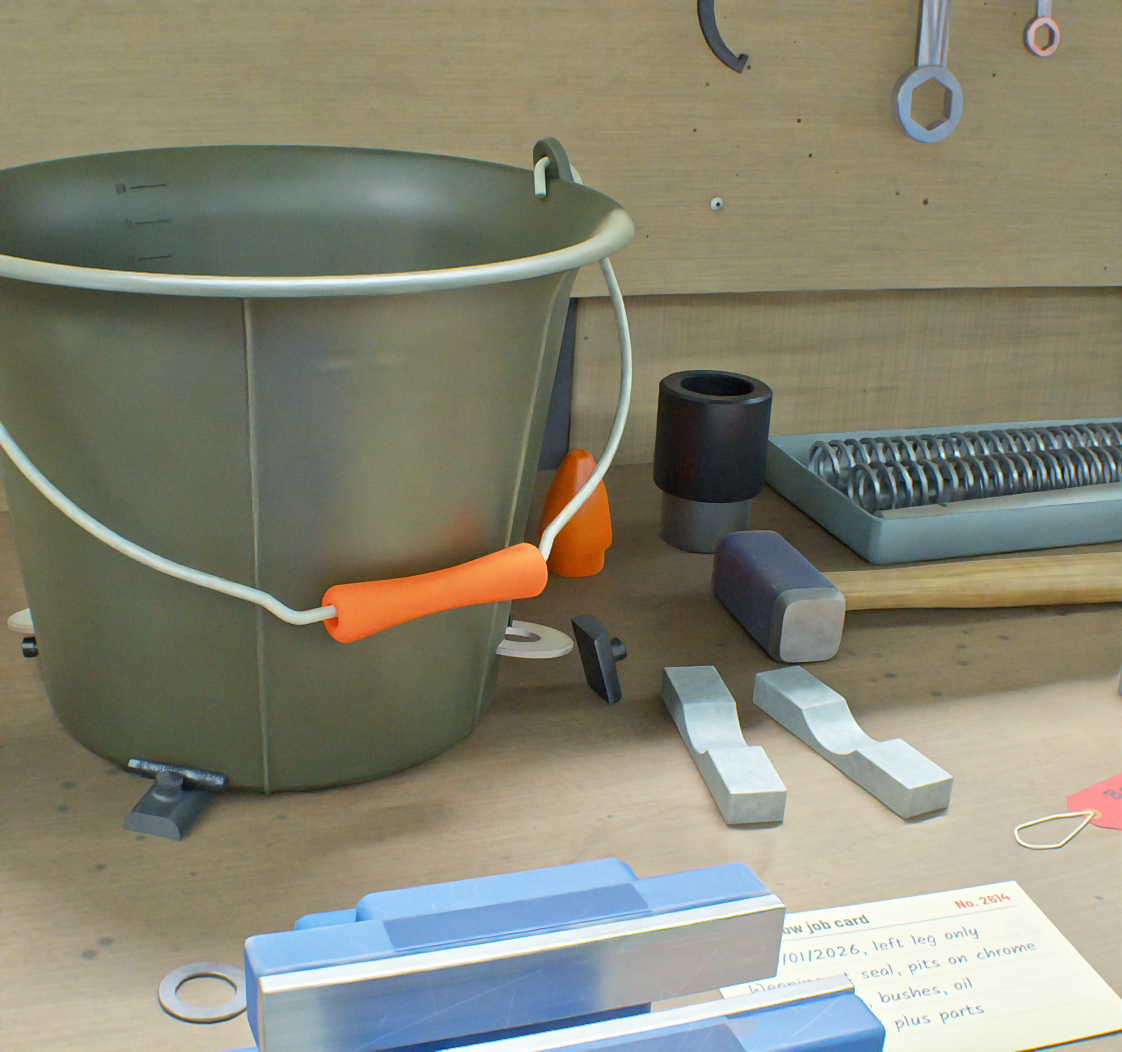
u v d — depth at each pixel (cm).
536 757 78.8
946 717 84.3
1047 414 131.8
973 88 114.9
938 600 94.3
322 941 43.0
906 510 105.1
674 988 45.3
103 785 74.0
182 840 70.3
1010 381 129.4
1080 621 96.3
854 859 71.6
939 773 75.6
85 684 74.1
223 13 96.3
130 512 68.1
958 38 113.2
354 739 73.9
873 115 113.0
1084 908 68.4
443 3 100.6
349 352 65.1
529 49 103.4
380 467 68.1
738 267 113.6
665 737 81.2
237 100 98.4
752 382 103.1
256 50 97.8
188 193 87.7
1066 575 96.3
